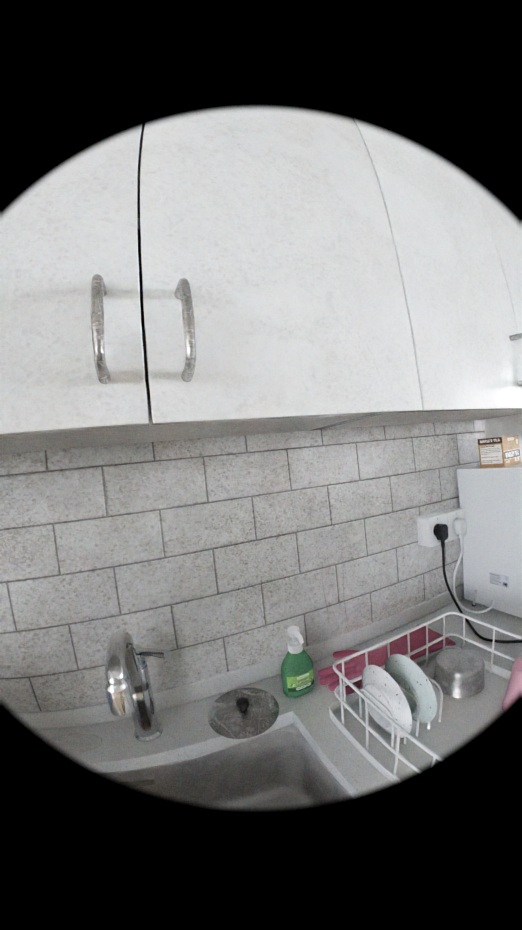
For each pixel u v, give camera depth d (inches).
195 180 13.68
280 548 27.88
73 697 21.21
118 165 12.37
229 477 26.56
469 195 22.32
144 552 23.88
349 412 16.00
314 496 29.36
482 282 21.20
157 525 24.33
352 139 17.73
